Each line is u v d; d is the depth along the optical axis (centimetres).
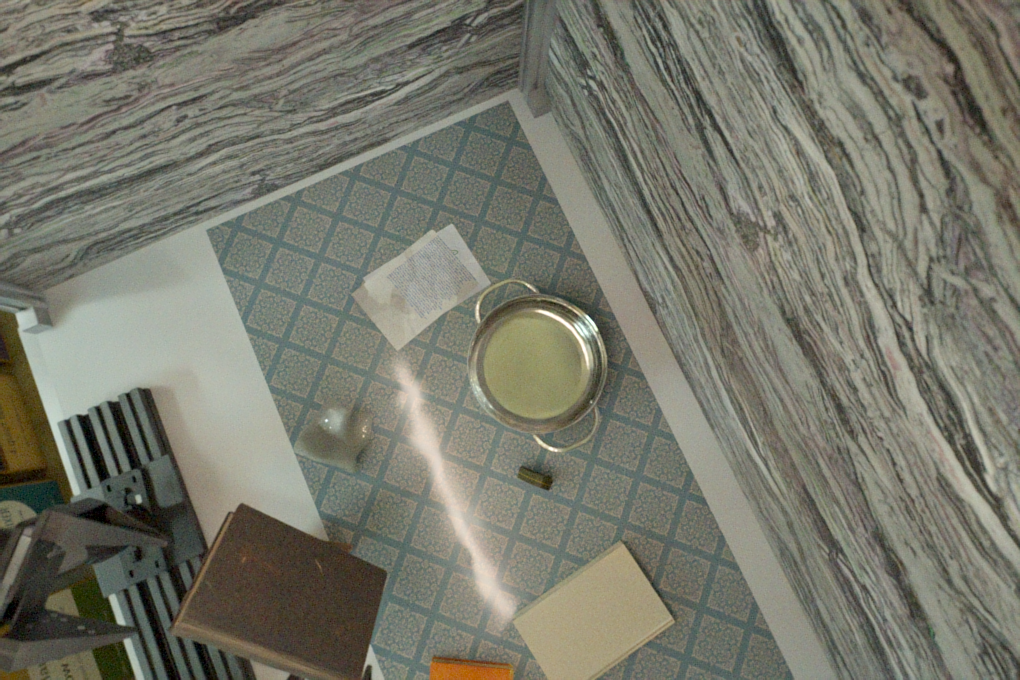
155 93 76.5
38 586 51.5
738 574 101.7
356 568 65.2
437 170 112.8
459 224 111.2
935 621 63.6
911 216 43.6
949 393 47.5
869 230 48.2
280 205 111.9
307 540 62.8
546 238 110.7
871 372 55.8
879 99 41.9
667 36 64.2
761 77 52.6
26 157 77.2
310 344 108.0
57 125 74.4
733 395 89.2
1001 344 41.0
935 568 59.5
